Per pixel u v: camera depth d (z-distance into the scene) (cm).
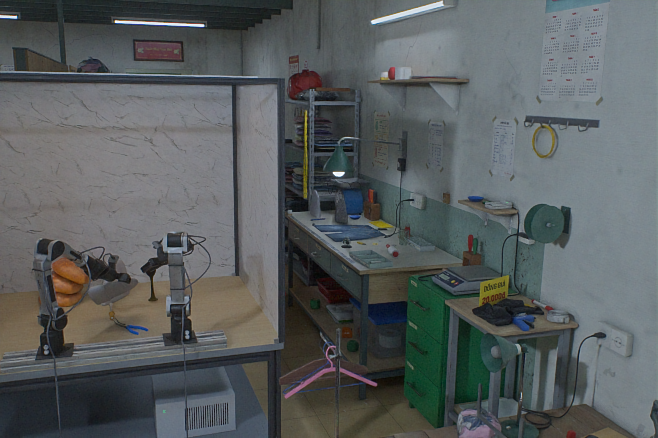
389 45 467.2
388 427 342.7
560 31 285.1
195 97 336.9
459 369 324.0
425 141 419.0
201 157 344.2
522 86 314.3
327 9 601.8
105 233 336.0
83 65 770.0
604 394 269.8
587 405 276.4
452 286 319.1
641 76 241.9
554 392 291.5
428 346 331.8
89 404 314.8
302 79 588.0
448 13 381.2
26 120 313.3
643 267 245.7
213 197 350.6
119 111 326.2
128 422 298.3
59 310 238.4
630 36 246.2
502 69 330.1
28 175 318.5
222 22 914.5
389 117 473.9
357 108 537.9
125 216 337.5
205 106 339.5
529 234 281.1
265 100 275.6
